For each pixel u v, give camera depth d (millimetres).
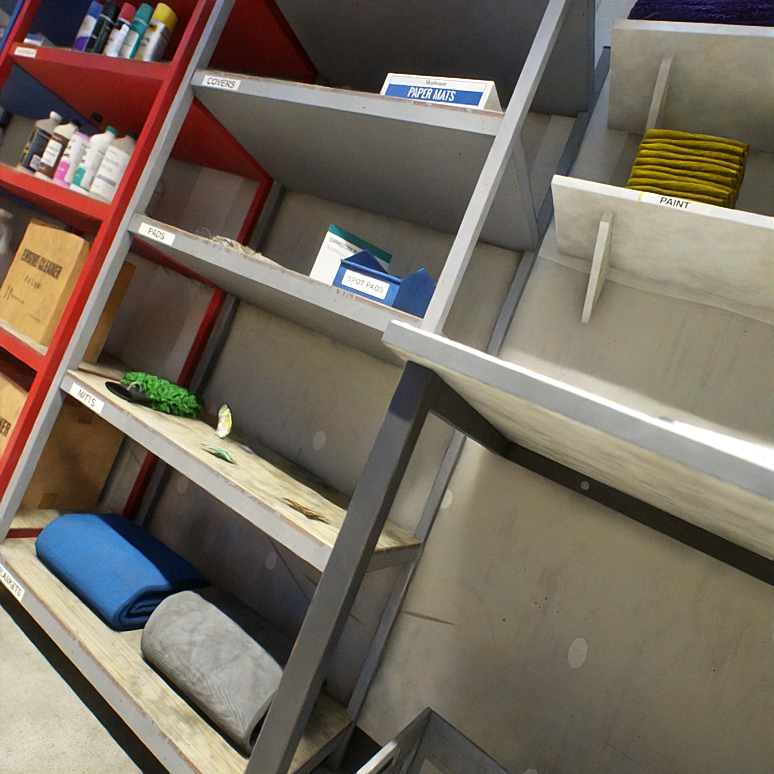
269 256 1648
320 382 1473
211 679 970
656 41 998
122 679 987
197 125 1499
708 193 916
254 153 1501
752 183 1129
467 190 1122
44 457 1432
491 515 1208
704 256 991
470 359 549
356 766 1213
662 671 1017
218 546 1500
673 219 927
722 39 935
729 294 1080
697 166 930
